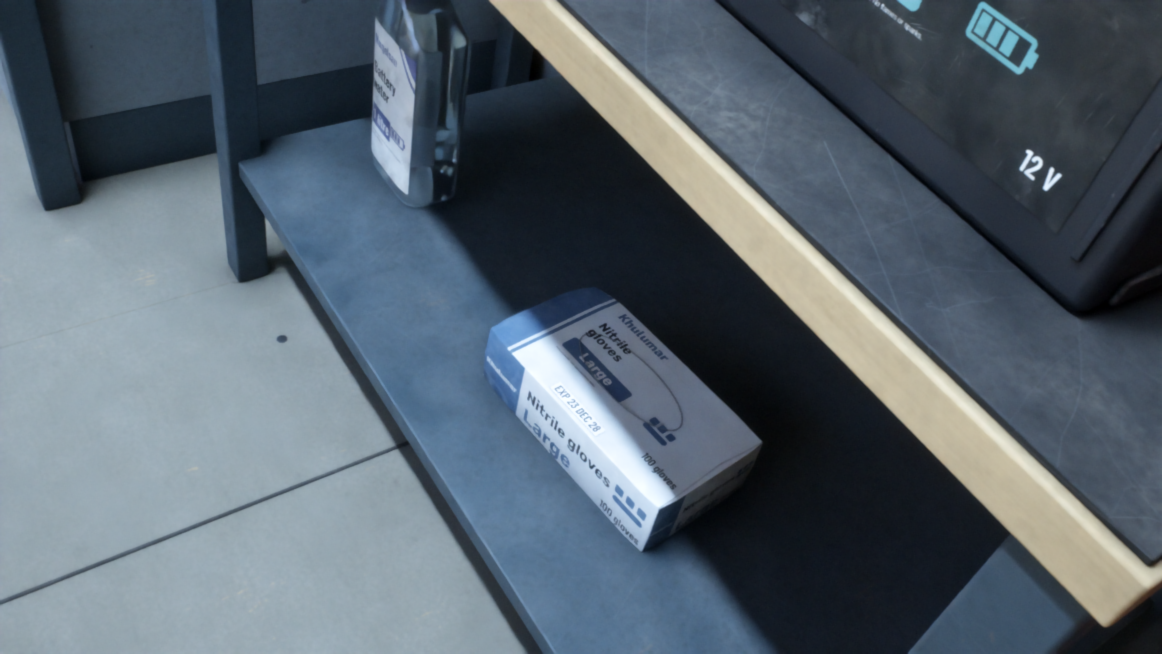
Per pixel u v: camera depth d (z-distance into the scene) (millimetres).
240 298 1133
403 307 937
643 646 750
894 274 369
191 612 882
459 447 842
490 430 859
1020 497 328
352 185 1038
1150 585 300
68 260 1127
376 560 946
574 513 818
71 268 1120
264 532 945
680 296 1010
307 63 1273
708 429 819
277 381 1064
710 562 809
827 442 914
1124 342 365
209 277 1146
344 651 882
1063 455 323
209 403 1031
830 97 439
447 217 1030
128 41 1125
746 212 395
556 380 827
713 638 764
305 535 950
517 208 1058
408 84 932
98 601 875
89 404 1006
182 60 1176
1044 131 356
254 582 911
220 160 1049
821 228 380
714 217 412
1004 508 334
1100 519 311
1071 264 363
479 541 792
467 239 1013
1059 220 361
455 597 934
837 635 784
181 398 1030
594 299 898
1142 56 321
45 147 1116
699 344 970
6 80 1083
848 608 802
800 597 801
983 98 373
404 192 1017
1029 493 324
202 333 1090
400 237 999
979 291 371
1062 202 358
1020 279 380
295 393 1058
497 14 1388
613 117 448
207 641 867
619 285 1006
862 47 414
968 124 382
